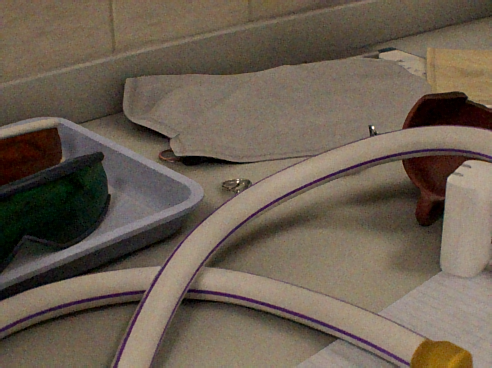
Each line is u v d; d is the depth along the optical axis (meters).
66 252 0.429
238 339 0.396
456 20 0.956
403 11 0.889
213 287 0.418
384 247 0.475
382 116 0.632
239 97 0.648
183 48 0.717
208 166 0.587
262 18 0.787
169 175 0.516
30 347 0.391
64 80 0.651
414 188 0.547
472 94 0.705
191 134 0.609
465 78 0.743
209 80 0.713
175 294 0.390
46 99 0.645
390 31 0.885
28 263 0.460
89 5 0.663
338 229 0.497
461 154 0.459
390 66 0.749
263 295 0.407
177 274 0.397
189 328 0.406
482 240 0.430
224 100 0.644
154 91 0.679
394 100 0.643
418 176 0.505
